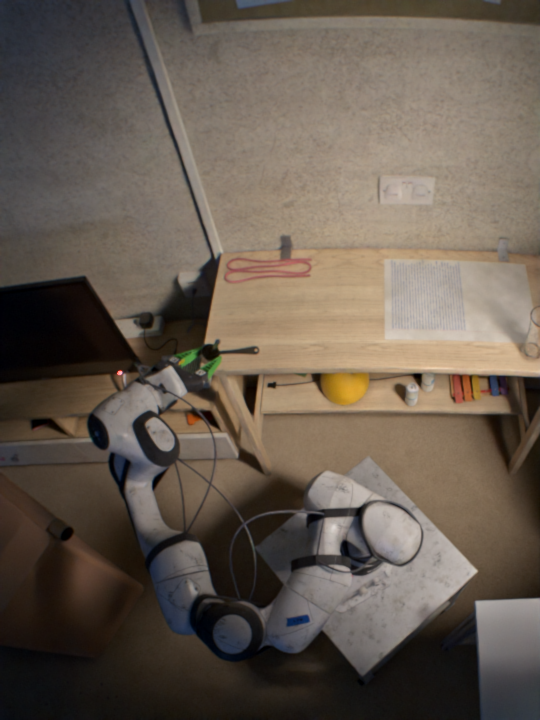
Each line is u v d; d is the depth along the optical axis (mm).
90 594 1584
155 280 1573
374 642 1319
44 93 952
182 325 1740
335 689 1820
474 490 2050
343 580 1005
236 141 1128
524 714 1089
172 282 1588
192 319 1771
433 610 1345
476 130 1110
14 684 1790
